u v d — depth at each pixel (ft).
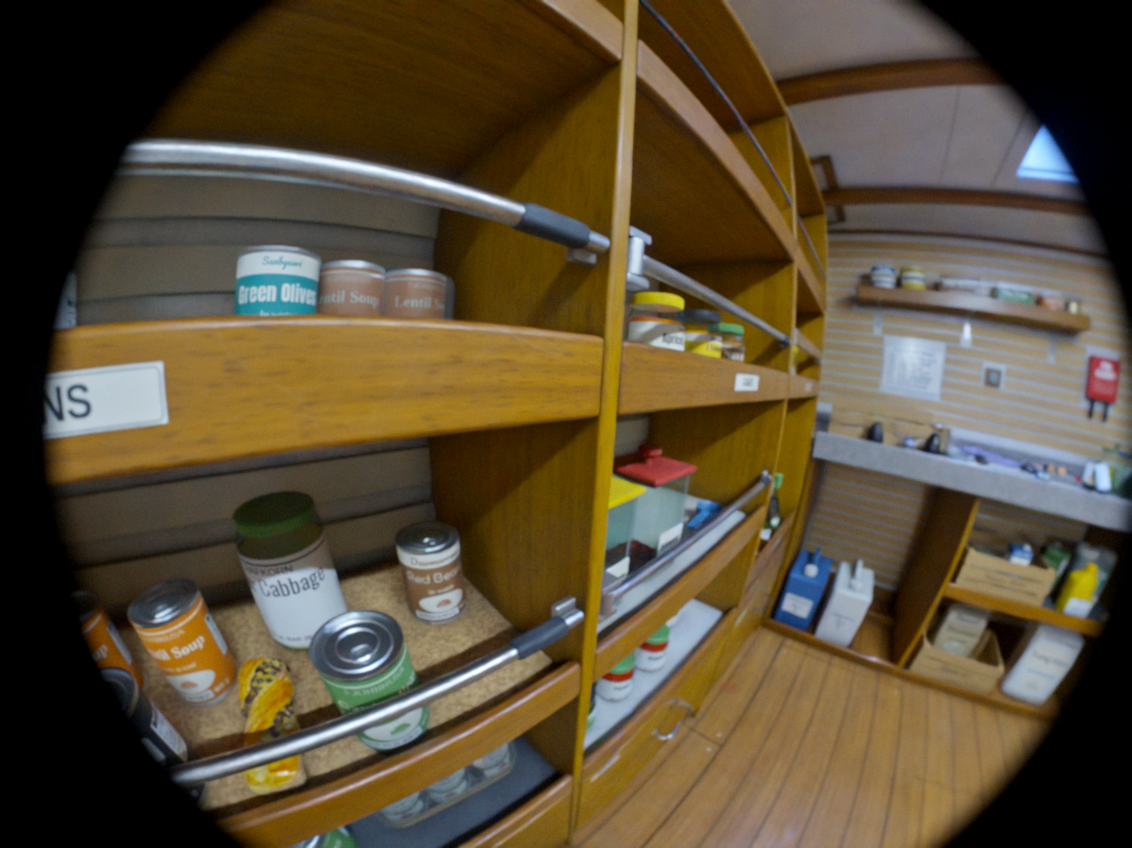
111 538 0.523
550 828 1.149
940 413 3.786
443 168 1.134
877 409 3.304
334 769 0.480
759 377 1.577
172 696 0.406
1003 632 2.754
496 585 1.266
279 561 0.766
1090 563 1.298
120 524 0.548
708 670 2.429
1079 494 1.345
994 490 2.097
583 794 1.301
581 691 0.976
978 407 3.305
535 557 1.031
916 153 2.105
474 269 1.124
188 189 0.546
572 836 1.467
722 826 1.609
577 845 1.514
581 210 0.738
